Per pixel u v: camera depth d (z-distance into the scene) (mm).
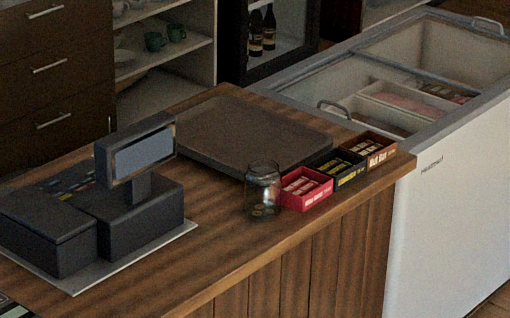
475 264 3749
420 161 3188
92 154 3008
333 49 3732
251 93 3342
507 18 6334
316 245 2868
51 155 4544
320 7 5493
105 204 2561
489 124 3448
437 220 3408
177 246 2618
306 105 3363
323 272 2944
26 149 4428
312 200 2763
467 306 3825
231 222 2711
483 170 3533
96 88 4604
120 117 4976
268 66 5348
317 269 2915
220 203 2788
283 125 3097
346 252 3000
